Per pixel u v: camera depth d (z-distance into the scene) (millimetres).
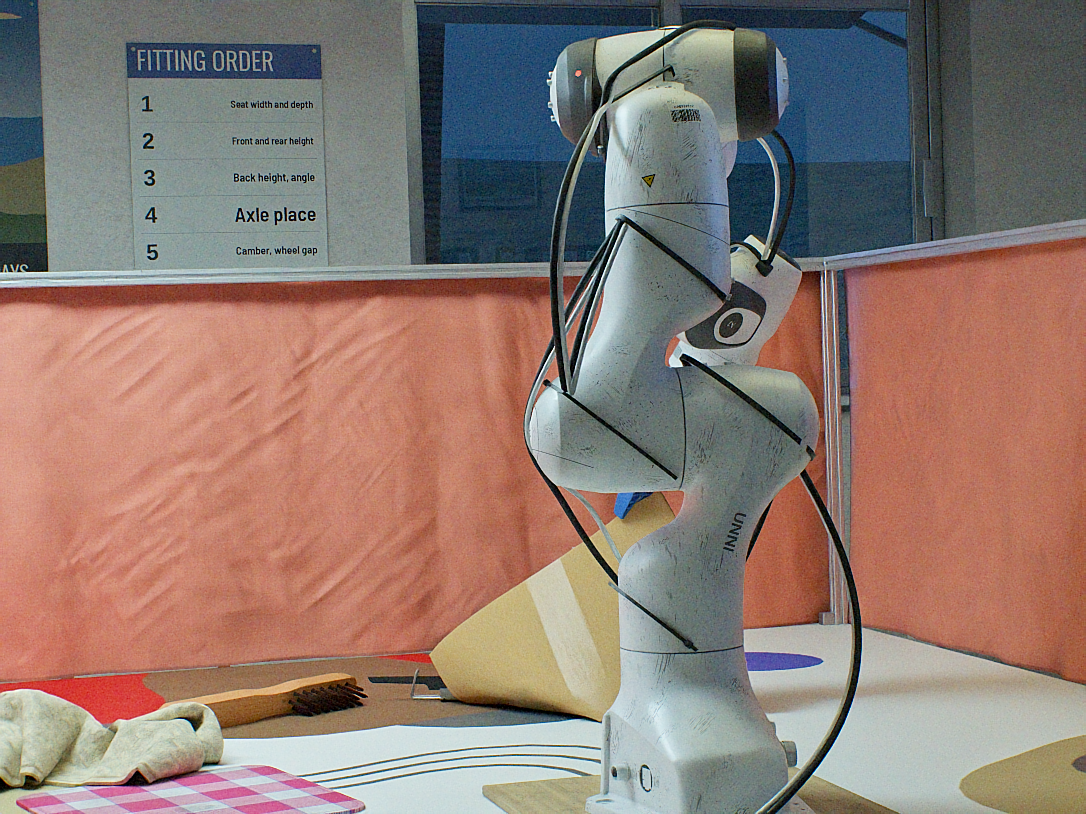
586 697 2315
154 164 3781
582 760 2088
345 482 2911
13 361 2775
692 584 1771
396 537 2924
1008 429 2642
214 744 2125
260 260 3836
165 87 3785
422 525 2940
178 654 2844
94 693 2650
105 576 2825
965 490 2750
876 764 2017
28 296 2780
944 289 2783
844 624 3085
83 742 2099
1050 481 2542
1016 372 2611
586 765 2061
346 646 2915
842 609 3089
